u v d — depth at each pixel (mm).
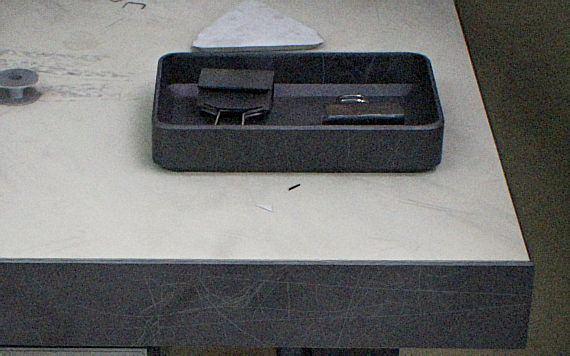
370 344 647
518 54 1202
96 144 719
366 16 844
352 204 669
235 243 642
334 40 818
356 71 749
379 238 644
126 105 754
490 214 660
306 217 660
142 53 806
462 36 820
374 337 645
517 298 635
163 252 636
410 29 828
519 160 1244
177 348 1335
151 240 644
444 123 685
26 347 668
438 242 641
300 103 744
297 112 736
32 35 826
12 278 636
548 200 1260
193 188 682
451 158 704
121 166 700
